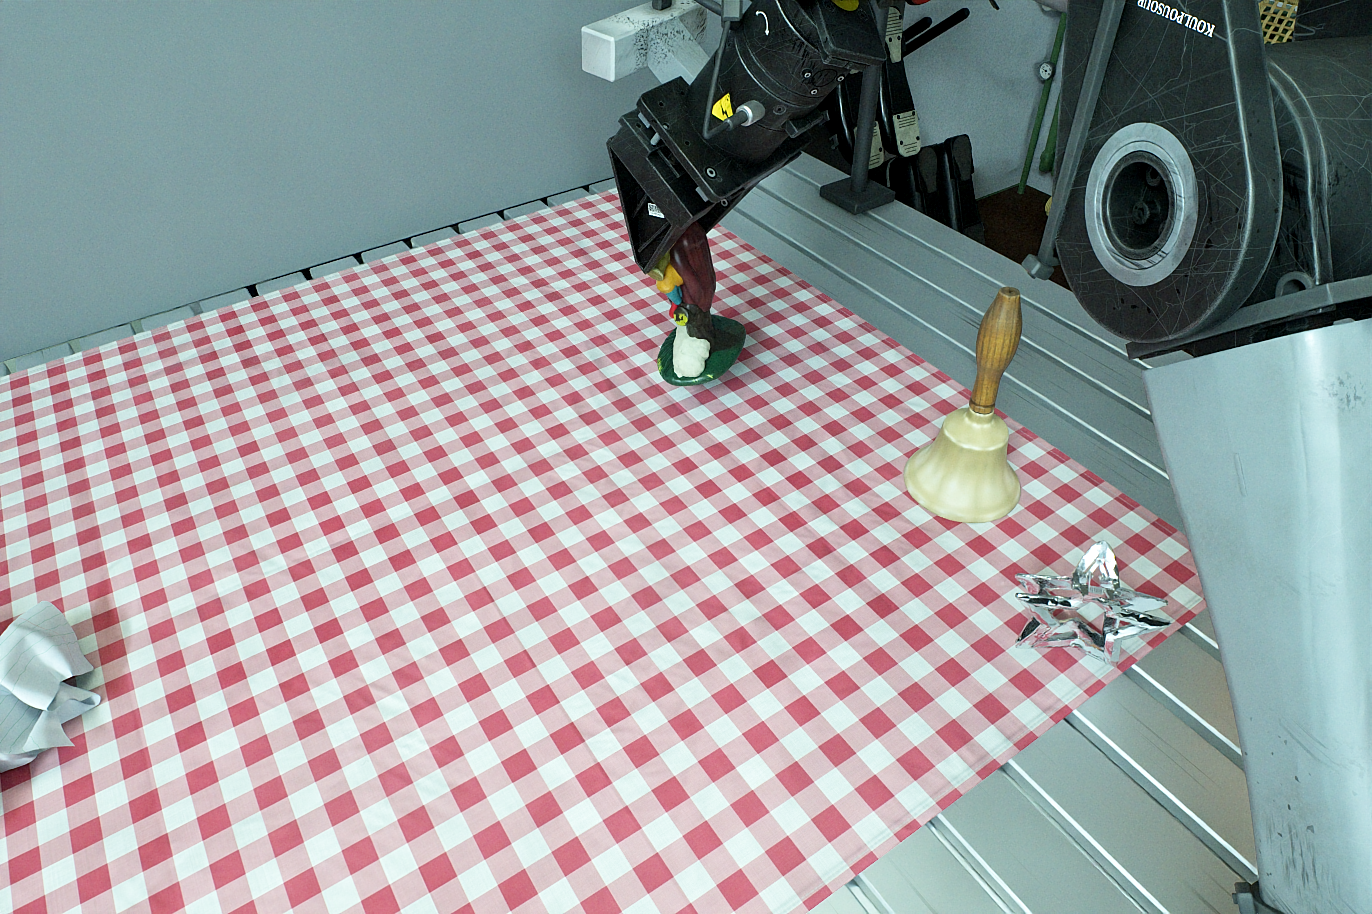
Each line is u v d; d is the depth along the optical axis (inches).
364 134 33.12
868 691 19.91
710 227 24.14
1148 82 7.49
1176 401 8.51
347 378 29.20
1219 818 17.51
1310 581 7.41
